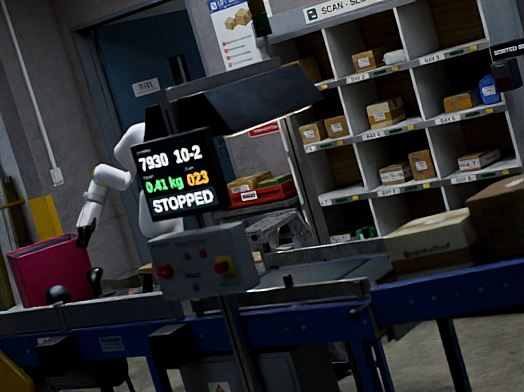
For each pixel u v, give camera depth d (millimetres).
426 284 2852
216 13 6076
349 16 5152
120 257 6958
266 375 3282
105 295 3904
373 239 3520
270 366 3263
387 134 5206
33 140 6522
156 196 3217
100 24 6743
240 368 3270
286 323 3169
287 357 3222
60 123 6719
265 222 5254
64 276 4035
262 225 5187
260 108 3256
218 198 3078
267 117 3250
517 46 4678
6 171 7494
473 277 2764
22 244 7463
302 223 5301
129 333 3575
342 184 5867
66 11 6747
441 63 5293
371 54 5251
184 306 3612
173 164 3143
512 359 4536
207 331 3365
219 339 3344
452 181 5070
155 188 3210
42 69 6669
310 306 3126
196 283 3176
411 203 5647
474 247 2930
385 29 5461
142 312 3519
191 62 7558
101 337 3661
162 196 3203
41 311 3817
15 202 7413
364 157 5380
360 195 5391
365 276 3282
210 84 3319
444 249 2947
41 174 6531
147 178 3218
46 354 3691
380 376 4800
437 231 2945
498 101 4921
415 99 5469
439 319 3457
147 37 7236
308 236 5303
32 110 6552
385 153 5553
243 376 3272
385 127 5308
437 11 5270
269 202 5734
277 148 6083
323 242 3691
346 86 5345
